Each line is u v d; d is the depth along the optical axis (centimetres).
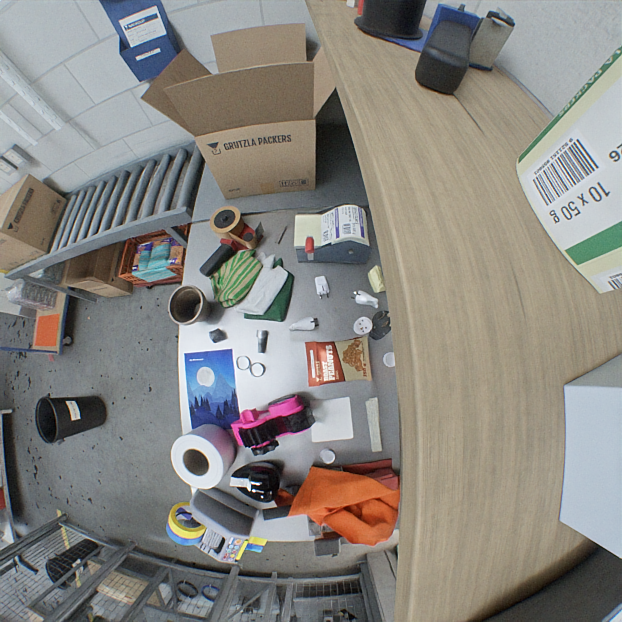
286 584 101.6
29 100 27.9
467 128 9.7
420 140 9.1
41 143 47.3
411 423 6.7
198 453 50.5
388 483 45.1
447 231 7.8
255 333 60.7
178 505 39.6
